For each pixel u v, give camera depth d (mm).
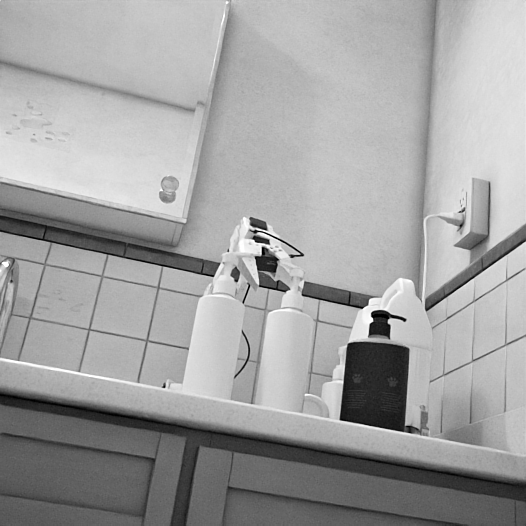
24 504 755
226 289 988
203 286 1445
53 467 782
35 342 1329
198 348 941
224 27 1523
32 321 1341
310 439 824
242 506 813
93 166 1340
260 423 816
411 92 1755
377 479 852
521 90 1283
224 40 1679
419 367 1096
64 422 793
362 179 1634
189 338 1401
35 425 785
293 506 826
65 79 1390
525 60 1292
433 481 887
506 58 1374
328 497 831
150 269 1431
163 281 1429
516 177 1231
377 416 927
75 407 818
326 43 1747
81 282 1389
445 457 854
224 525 801
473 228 1286
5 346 1314
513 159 1256
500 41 1419
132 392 795
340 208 1594
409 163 1680
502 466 867
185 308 1420
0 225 1386
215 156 1566
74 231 1422
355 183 1626
